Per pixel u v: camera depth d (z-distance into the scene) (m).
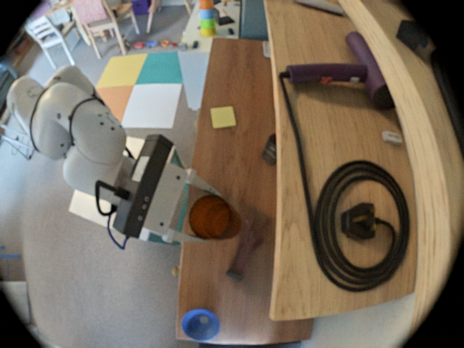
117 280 1.296
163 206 0.338
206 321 0.548
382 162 0.290
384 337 0.242
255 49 0.903
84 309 1.196
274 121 0.771
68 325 1.125
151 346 1.138
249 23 0.882
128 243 1.387
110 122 0.259
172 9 2.304
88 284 1.268
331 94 0.330
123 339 1.140
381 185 0.278
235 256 0.624
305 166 0.286
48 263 1.292
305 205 0.269
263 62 0.873
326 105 0.321
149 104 1.746
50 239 1.361
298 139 0.292
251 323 0.553
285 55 0.358
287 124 0.307
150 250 1.376
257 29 0.912
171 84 1.815
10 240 1.317
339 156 0.292
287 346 0.582
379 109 0.317
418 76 0.073
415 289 0.217
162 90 1.794
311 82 0.318
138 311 1.228
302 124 0.308
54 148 0.266
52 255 1.318
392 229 0.247
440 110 0.067
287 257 0.248
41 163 1.580
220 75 0.843
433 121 0.064
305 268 0.243
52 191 1.495
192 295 0.583
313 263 0.245
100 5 1.296
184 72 1.304
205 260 0.619
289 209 0.268
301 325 0.544
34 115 0.240
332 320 0.467
